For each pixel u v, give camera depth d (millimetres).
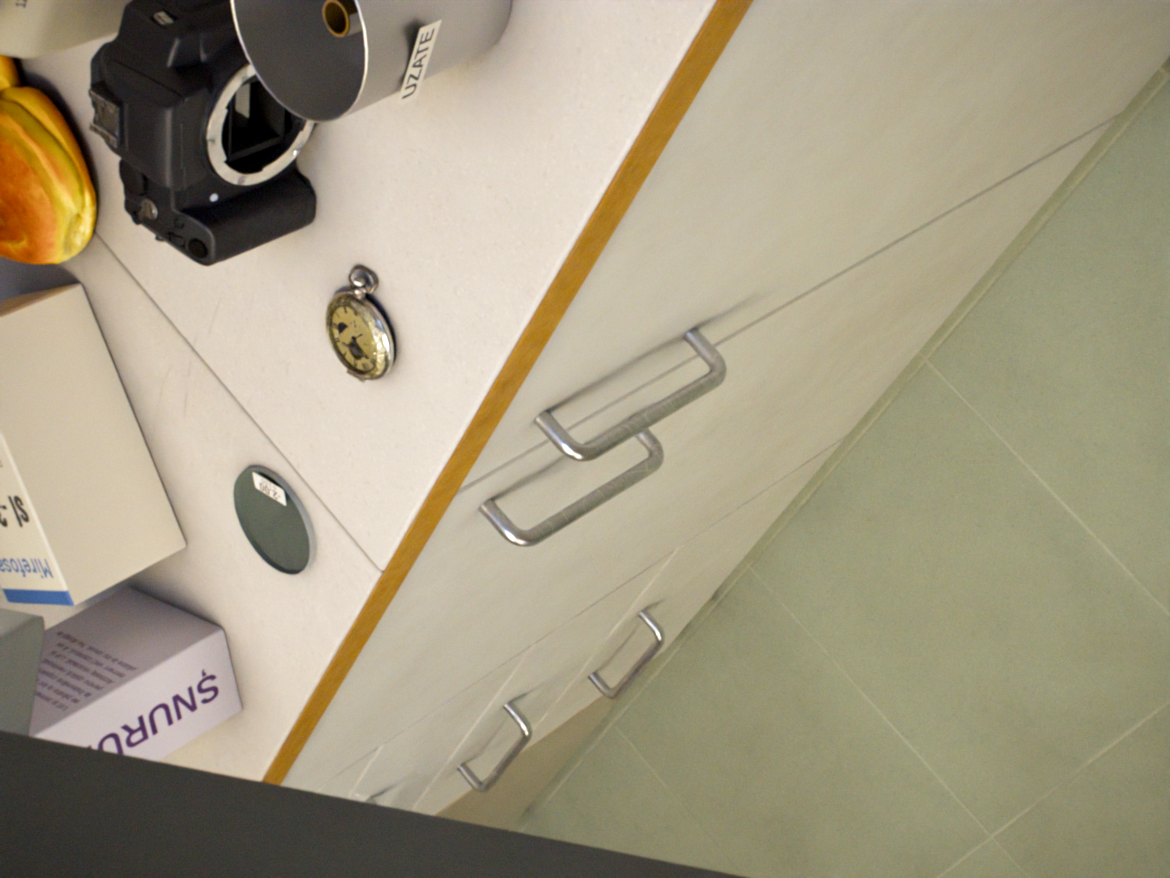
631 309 1000
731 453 1511
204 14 840
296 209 916
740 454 1541
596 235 824
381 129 871
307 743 1279
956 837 2128
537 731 1980
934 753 2098
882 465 1979
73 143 1035
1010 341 1807
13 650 115
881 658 2095
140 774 56
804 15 828
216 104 839
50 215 1034
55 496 1093
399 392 943
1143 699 1872
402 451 962
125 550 1122
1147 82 1605
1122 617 1849
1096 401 1769
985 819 2086
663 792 2462
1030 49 1152
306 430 1013
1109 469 1789
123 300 1087
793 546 2117
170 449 1119
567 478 1197
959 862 2141
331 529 1036
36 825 52
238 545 1111
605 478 1271
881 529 2017
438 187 860
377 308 928
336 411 987
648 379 1141
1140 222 1663
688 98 769
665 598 1869
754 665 2242
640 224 899
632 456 1275
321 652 1096
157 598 1206
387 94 757
